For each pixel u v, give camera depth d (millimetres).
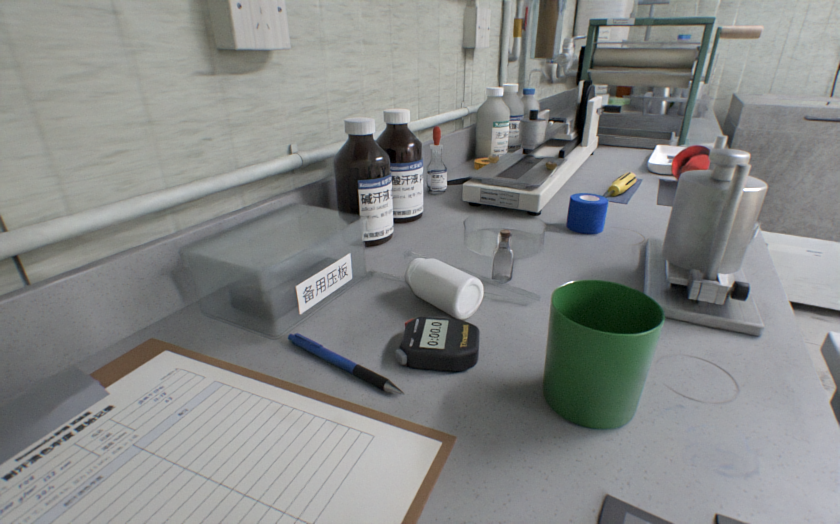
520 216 776
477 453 325
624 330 374
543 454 324
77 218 404
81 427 340
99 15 406
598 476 308
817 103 2205
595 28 1276
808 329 1989
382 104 827
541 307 507
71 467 308
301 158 636
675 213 524
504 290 541
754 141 1937
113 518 275
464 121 1171
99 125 424
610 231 716
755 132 1924
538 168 845
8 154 369
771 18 2260
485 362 418
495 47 1259
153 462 312
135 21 433
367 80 773
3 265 380
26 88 371
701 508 287
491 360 421
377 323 476
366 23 740
